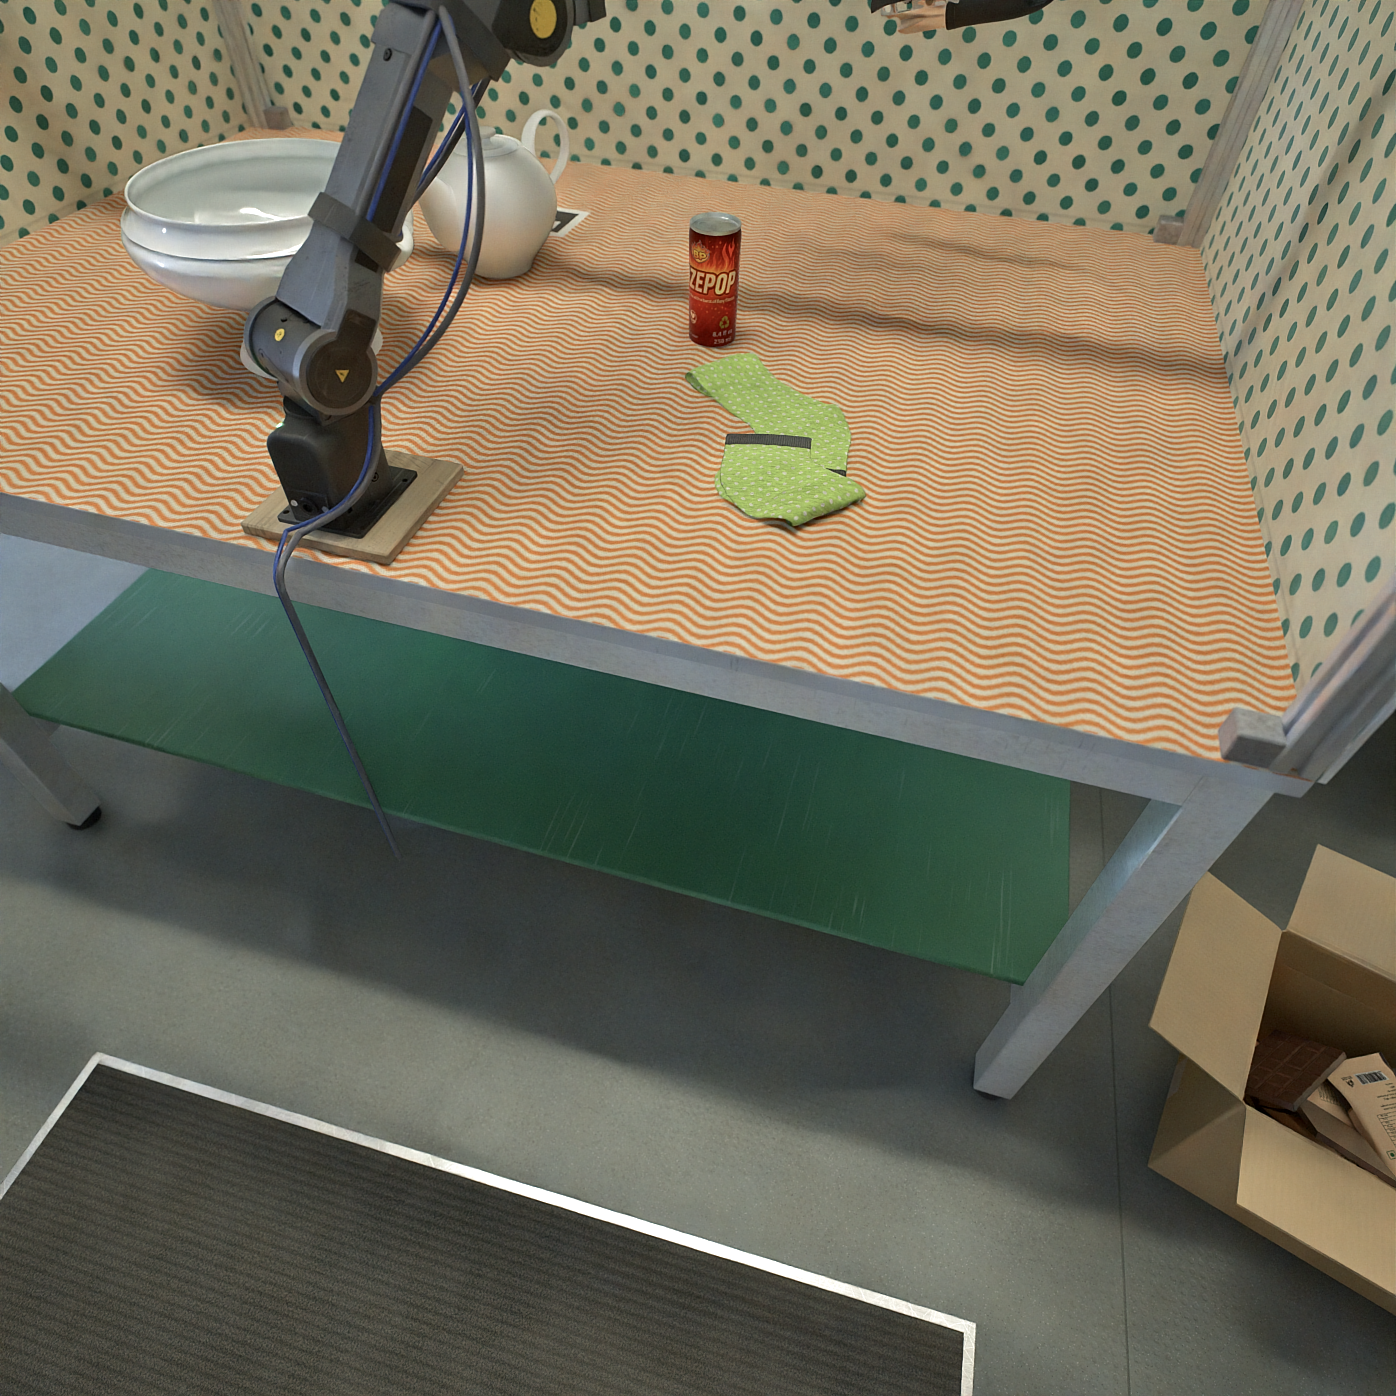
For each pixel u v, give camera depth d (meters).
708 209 1.235
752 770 1.170
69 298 1.012
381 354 0.941
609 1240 1.011
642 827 1.106
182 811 1.386
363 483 0.695
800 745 1.200
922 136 1.201
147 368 0.911
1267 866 1.363
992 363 0.957
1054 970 0.878
